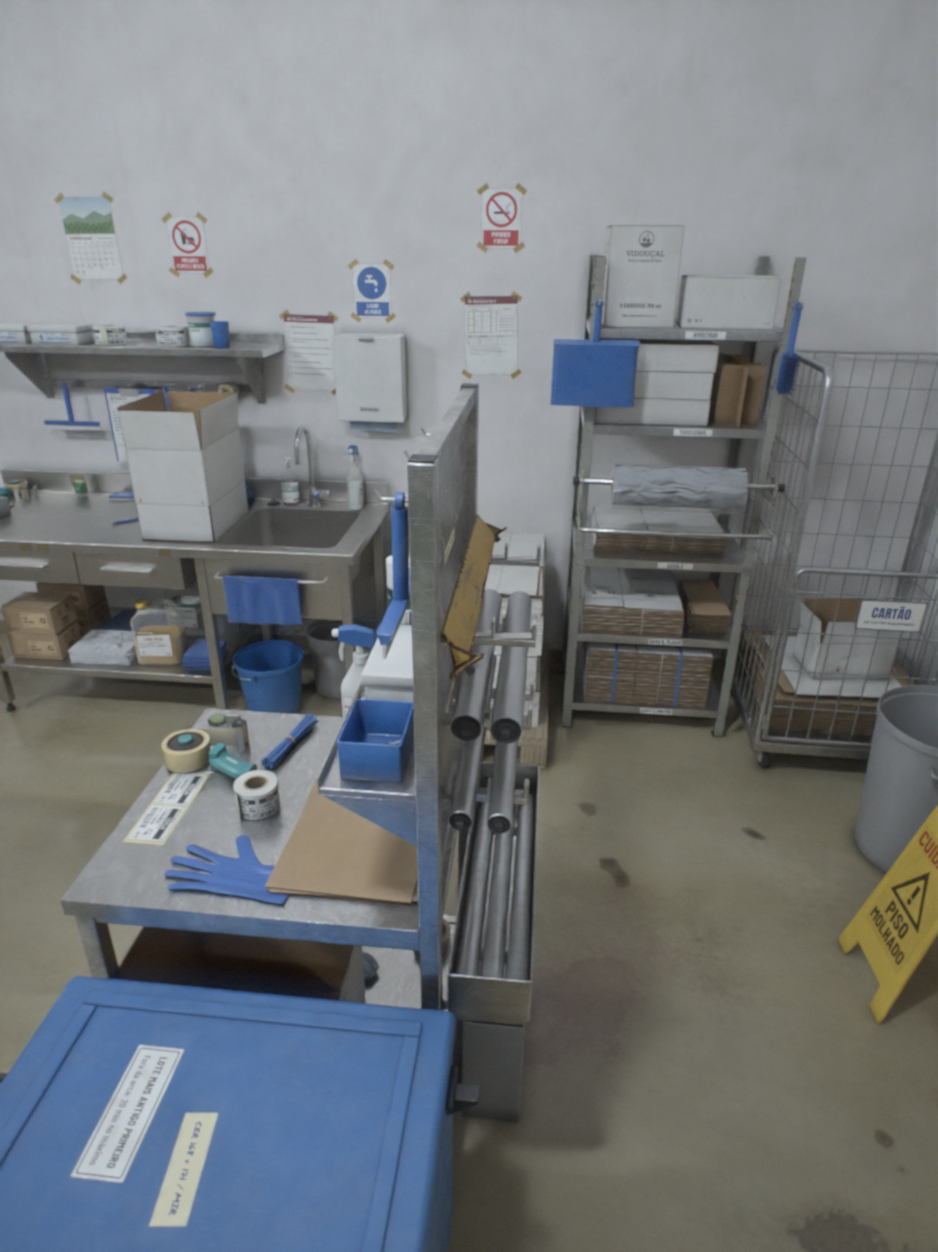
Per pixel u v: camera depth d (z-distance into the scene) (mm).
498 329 3149
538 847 2648
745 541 3365
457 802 1256
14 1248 1008
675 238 2536
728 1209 1653
